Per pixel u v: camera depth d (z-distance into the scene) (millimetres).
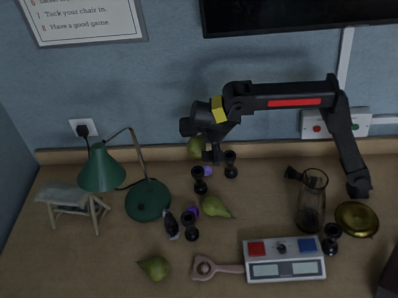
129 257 1081
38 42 1055
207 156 993
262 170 1251
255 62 1067
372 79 1077
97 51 1080
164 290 997
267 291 961
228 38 1022
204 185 1203
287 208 1132
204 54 1061
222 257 1044
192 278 996
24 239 1172
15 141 1306
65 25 1013
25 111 1259
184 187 1241
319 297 934
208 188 1225
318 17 886
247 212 1140
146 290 1003
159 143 1316
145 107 1209
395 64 1039
